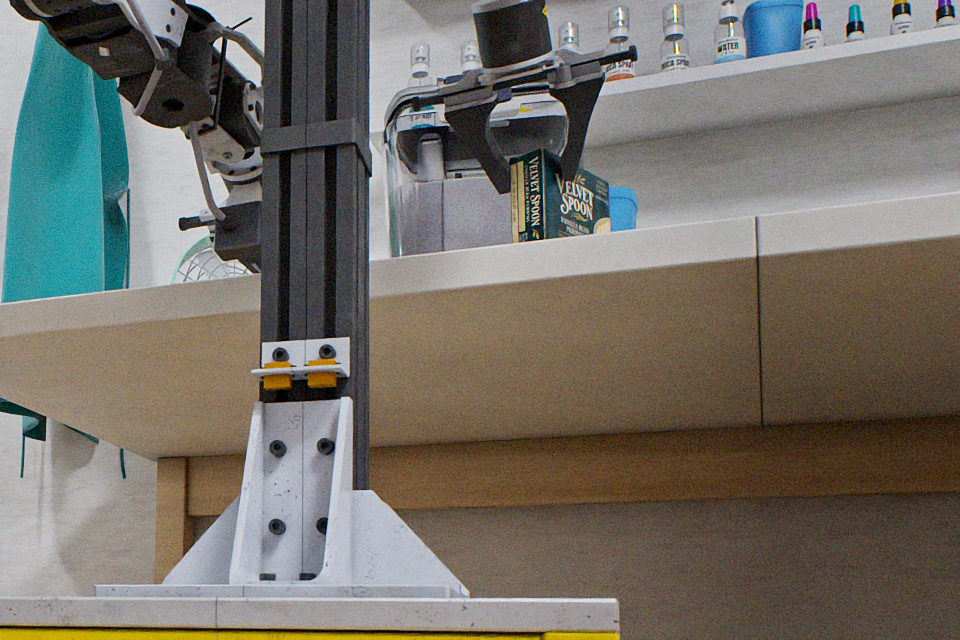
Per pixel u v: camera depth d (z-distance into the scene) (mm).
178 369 1422
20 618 750
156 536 1925
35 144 2007
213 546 865
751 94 1617
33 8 1012
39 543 2077
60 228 1990
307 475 843
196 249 1819
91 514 2044
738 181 1701
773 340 1240
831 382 1386
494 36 1090
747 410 1524
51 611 743
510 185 1150
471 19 1890
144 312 1249
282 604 697
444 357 1338
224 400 1561
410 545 819
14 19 2246
